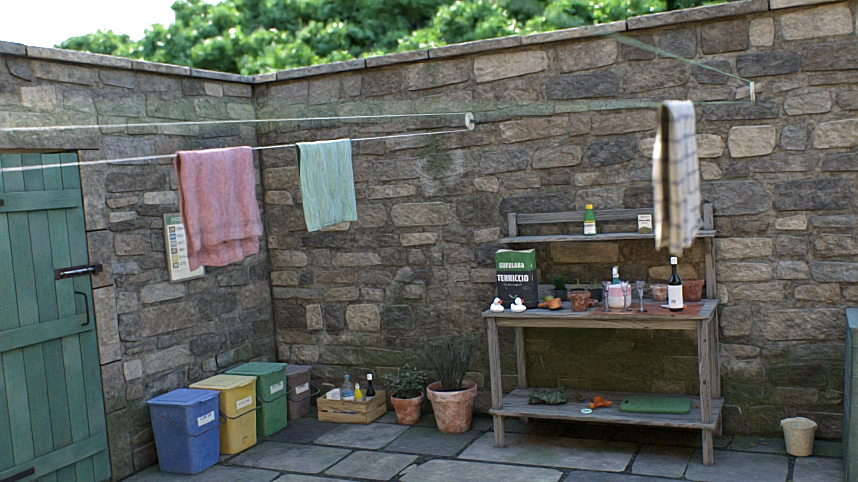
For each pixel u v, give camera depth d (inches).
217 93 226.04
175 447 191.15
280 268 243.91
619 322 179.11
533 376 212.27
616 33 193.85
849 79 173.26
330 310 237.16
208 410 194.27
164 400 192.40
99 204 187.17
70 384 178.58
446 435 206.08
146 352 199.60
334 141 147.01
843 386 180.14
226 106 229.54
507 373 215.39
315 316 239.82
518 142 207.32
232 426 202.30
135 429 195.65
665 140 71.21
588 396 199.27
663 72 189.85
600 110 197.43
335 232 234.10
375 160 225.92
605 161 197.92
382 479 178.83
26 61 171.25
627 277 198.45
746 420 190.26
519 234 209.39
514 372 214.48
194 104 217.44
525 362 210.88
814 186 178.56
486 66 208.45
